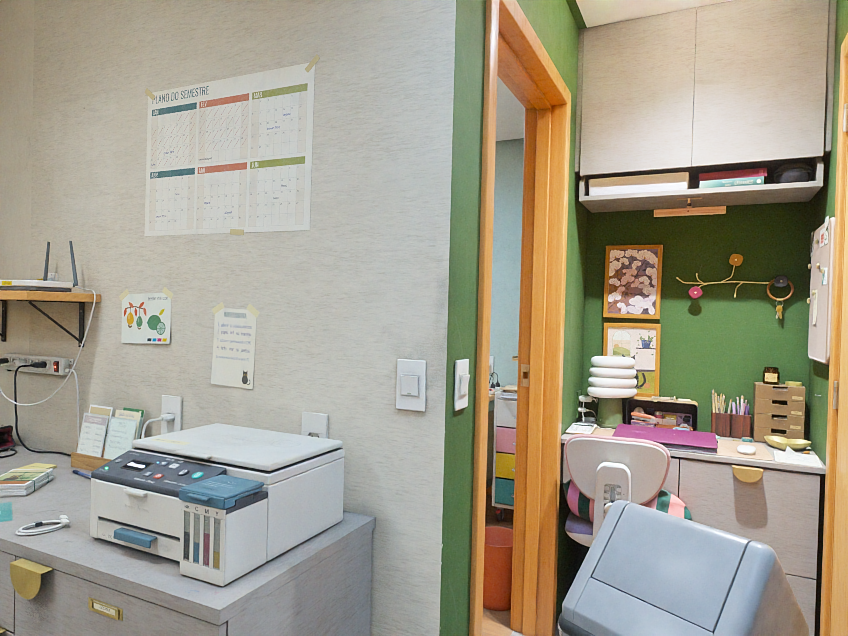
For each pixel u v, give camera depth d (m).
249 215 1.559
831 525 1.876
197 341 1.645
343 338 1.430
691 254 2.575
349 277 1.422
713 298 2.537
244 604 0.993
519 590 2.346
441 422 1.315
